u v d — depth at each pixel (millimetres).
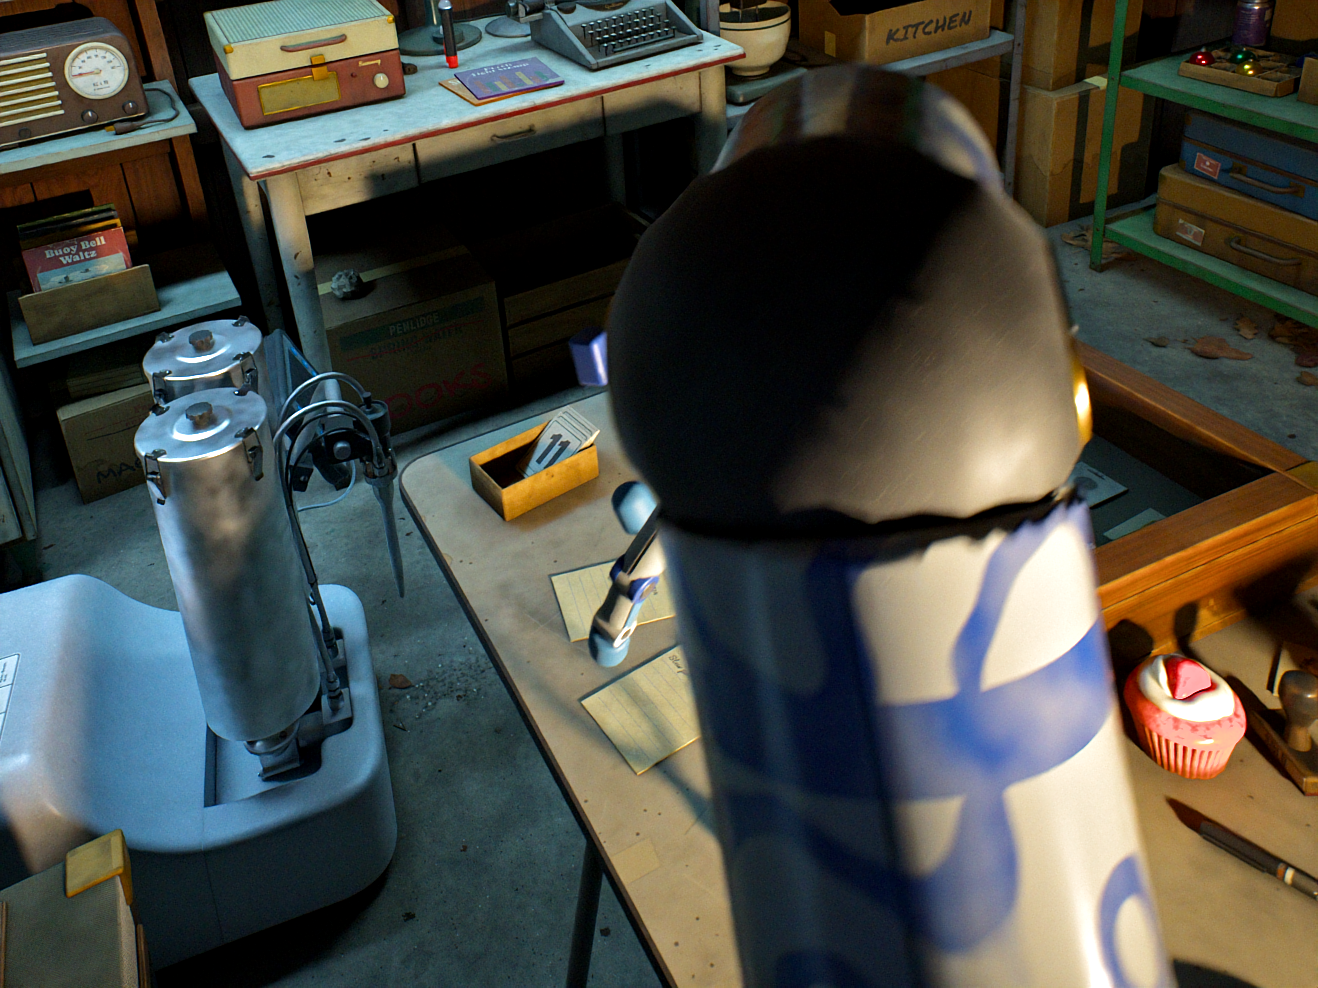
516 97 2456
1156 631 1061
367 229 3210
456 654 2154
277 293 2951
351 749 1764
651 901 916
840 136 255
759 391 221
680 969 874
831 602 223
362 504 2550
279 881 1710
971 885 220
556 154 3381
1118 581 1017
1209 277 2852
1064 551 232
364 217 3195
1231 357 2761
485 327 2759
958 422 218
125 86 2491
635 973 1655
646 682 1086
